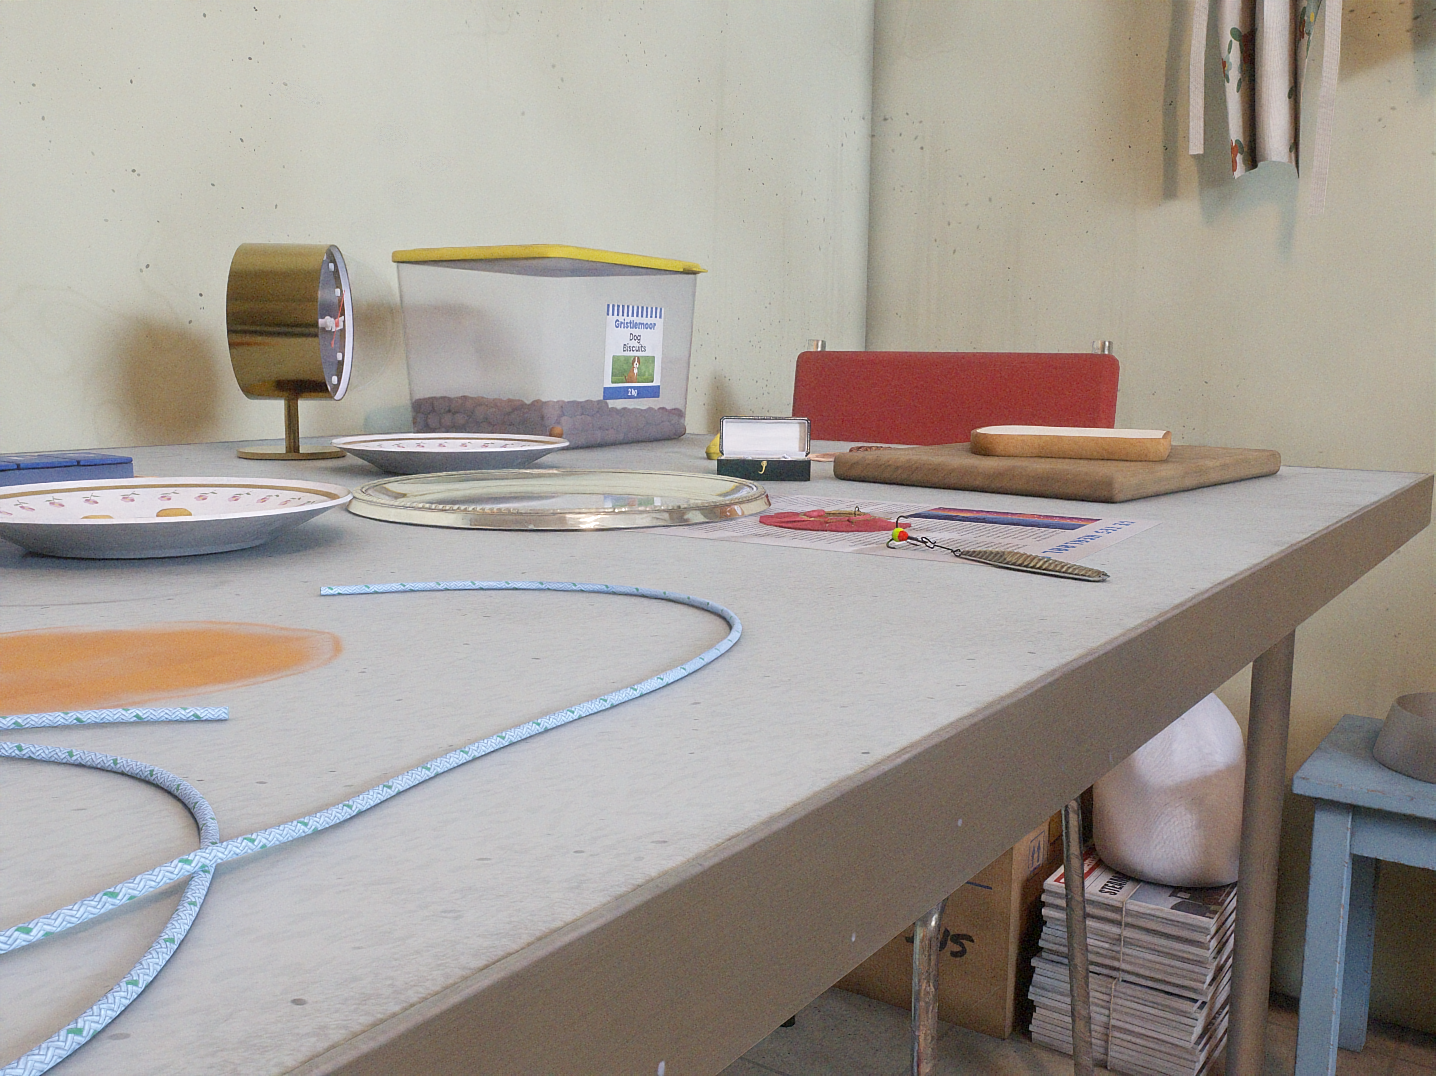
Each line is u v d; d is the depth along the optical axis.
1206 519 0.606
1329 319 1.604
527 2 1.326
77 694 0.276
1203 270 1.681
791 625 0.357
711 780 0.226
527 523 0.537
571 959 0.165
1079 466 0.699
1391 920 1.637
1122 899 1.516
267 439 1.059
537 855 0.192
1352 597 1.623
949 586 0.421
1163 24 1.677
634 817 0.208
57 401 0.966
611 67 1.440
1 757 0.234
